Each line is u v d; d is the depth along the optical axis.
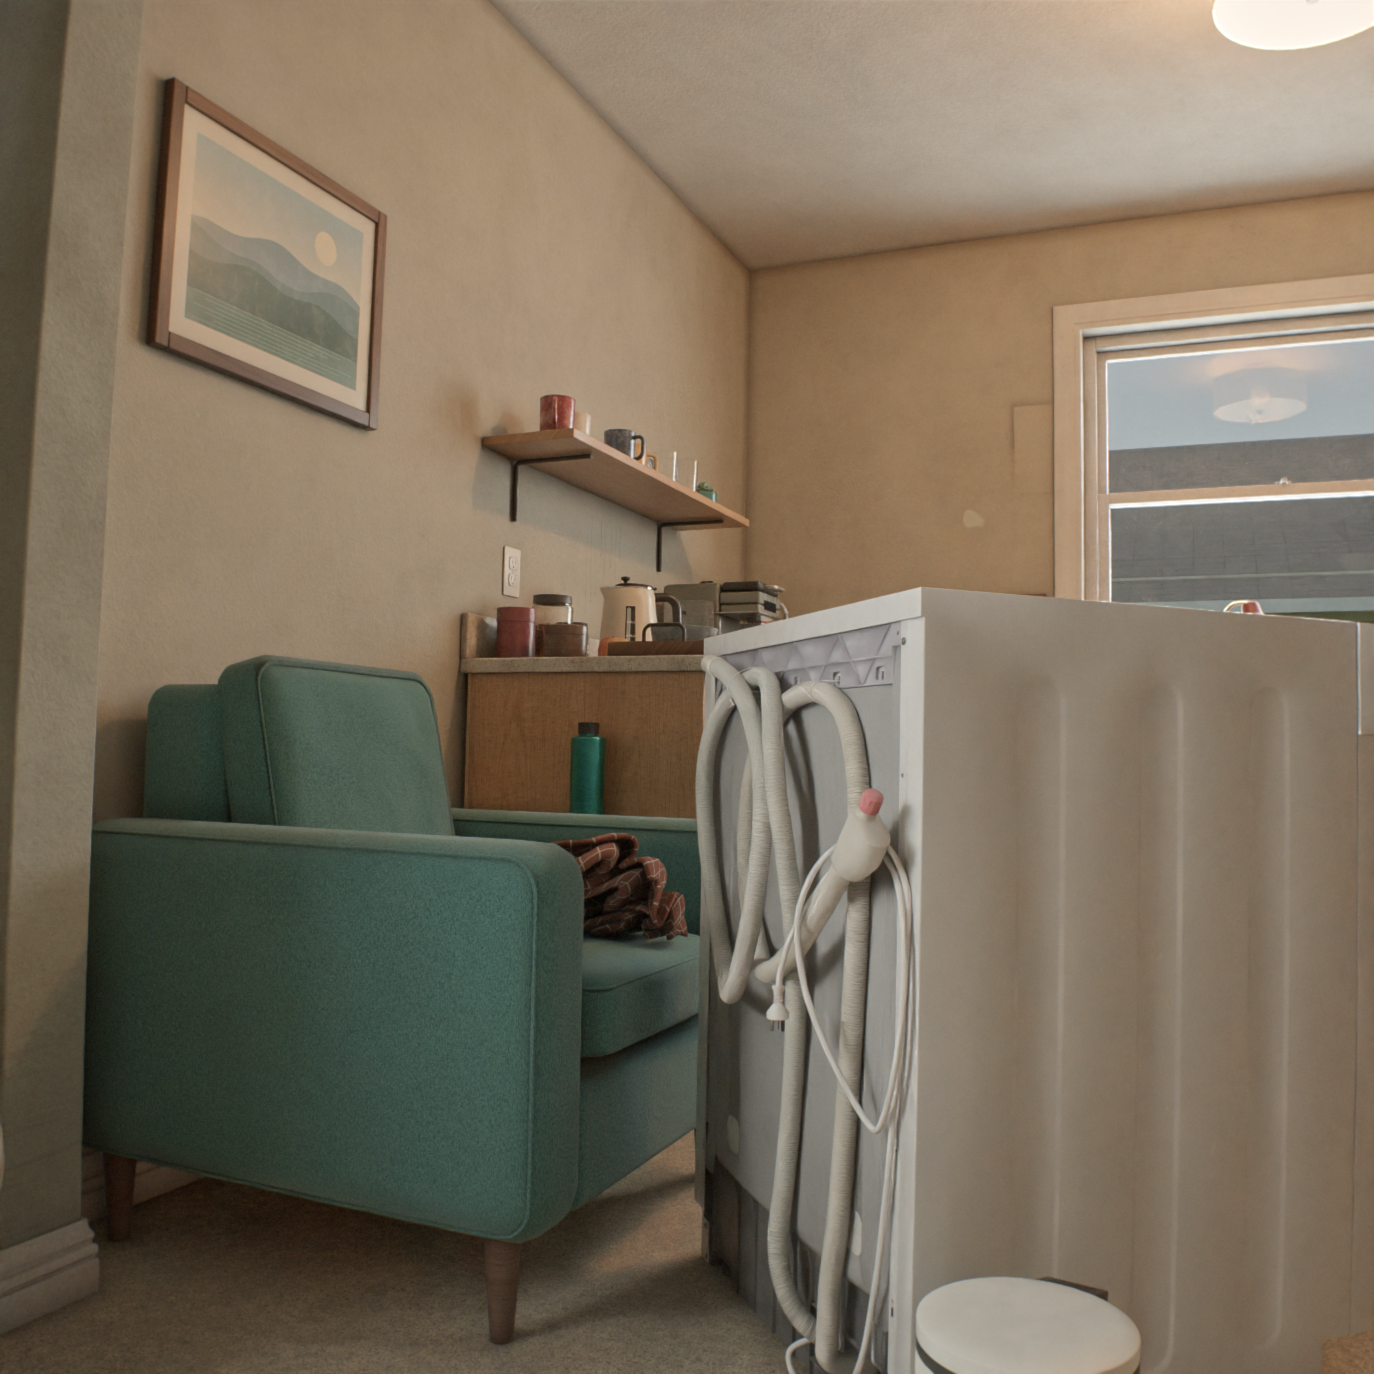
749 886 1.366
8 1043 1.424
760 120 3.297
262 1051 1.516
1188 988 1.257
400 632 2.474
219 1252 1.654
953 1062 1.159
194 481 1.964
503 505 2.837
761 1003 1.506
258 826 1.621
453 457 2.649
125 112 1.583
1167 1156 1.243
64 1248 1.476
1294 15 2.412
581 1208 1.869
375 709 1.956
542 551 3.003
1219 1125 1.264
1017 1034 1.188
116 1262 1.604
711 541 4.018
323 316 2.233
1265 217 3.677
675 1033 1.797
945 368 4.049
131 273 1.841
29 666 1.458
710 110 3.250
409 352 2.501
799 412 4.244
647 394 3.566
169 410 1.914
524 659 2.604
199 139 1.946
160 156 1.883
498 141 2.814
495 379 2.806
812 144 3.423
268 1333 1.424
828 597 4.161
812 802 1.390
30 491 1.460
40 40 1.512
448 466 2.632
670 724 2.471
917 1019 1.150
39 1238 1.450
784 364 4.277
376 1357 1.378
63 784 1.503
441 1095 1.408
